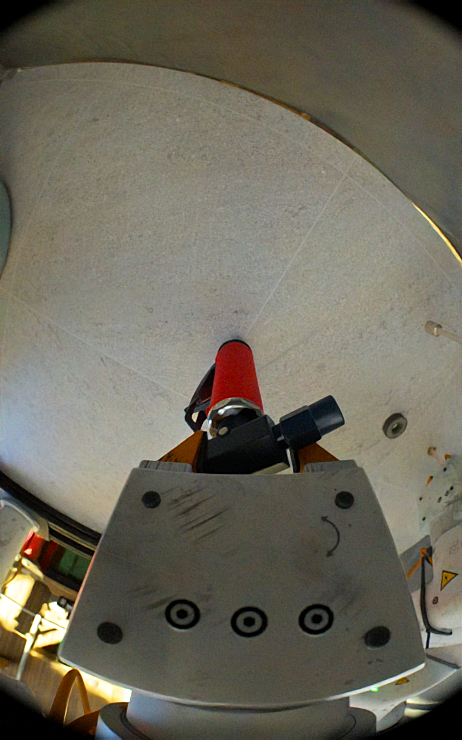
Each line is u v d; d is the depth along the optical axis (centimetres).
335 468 8.9
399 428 29.8
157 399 29.1
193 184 20.3
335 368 27.4
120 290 24.2
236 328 25.8
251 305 24.9
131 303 24.8
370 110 11.2
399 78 5.9
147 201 20.8
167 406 29.4
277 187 20.3
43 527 38.8
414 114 8.4
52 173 18.4
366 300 24.4
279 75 11.8
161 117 16.9
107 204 20.7
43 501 41.0
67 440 32.4
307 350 26.6
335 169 19.1
